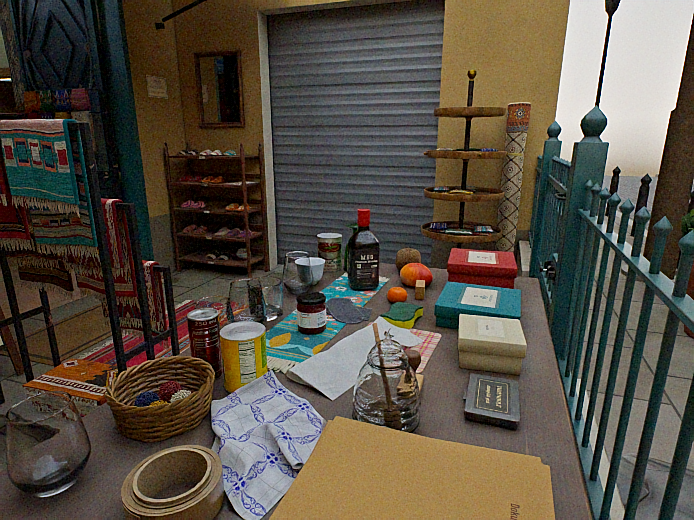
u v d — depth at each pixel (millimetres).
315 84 3670
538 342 923
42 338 2688
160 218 3831
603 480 972
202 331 742
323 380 756
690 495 1509
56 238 1472
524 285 1281
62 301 3316
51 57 3556
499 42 2985
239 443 573
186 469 541
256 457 562
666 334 575
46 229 1482
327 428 597
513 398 695
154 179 3723
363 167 3744
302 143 3860
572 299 1296
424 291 1181
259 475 550
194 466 538
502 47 2987
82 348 2562
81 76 3482
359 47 3472
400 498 477
